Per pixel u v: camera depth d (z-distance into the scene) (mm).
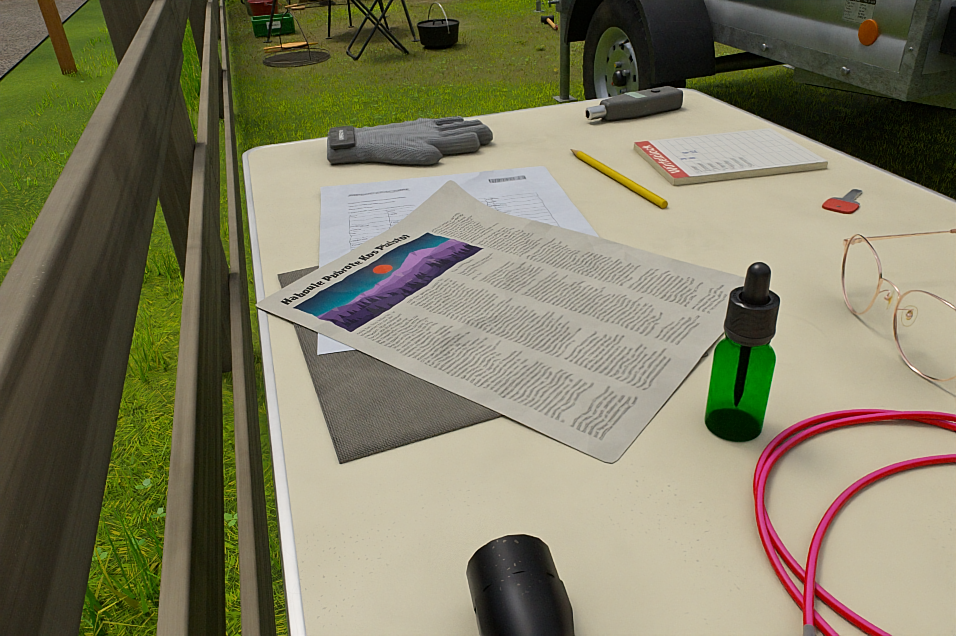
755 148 701
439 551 313
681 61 2329
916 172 2521
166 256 2097
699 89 3563
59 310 376
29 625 271
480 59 4372
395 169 723
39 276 366
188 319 868
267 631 898
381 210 633
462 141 743
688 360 419
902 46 1690
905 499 325
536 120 839
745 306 327
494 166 716
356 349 447
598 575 298
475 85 3848
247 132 3327
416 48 4741
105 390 428
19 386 306
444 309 482
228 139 2534
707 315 461
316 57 4604
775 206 601
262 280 535
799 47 2006
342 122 3387
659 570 299
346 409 397
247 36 5426
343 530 326
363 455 366
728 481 340
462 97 3657
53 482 321
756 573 295
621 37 2639
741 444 361
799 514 321
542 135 791
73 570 323
